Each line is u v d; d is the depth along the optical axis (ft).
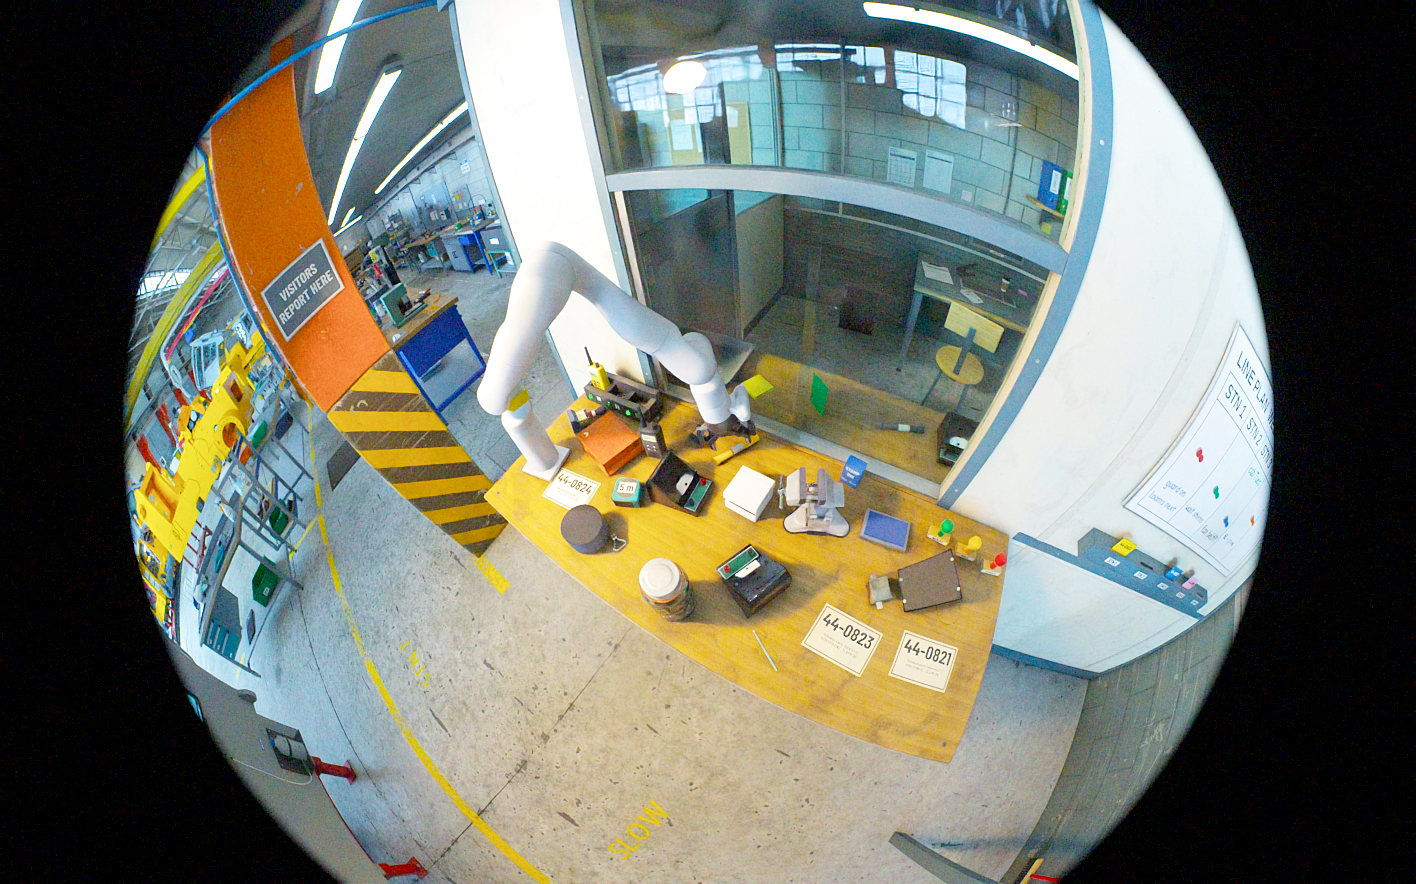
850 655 1.952
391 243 24.743
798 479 2.359
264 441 5.682
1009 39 1.111
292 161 1.152
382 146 7.796
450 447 4.798
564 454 3.342
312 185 1.597
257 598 3.564
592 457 3.246
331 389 2.829
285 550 5.230
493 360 2.047
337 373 2.859
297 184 1.395
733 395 2.637
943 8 1.336
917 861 1.239
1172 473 0.785
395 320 7.026
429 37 2.362
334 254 2.300
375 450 3.627
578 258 1.652
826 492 2.274
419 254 22.419
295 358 2.246
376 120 4.803
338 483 7.616
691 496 2.883
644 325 1.887
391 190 20.163
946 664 1.731
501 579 5.582
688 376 2.143
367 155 7.519
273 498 5.245
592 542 2.584
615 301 1.817
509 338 1.808
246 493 4.230
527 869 1.905
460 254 16.931
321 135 2.602
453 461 4.912
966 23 1.339
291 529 5.929
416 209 18.933
